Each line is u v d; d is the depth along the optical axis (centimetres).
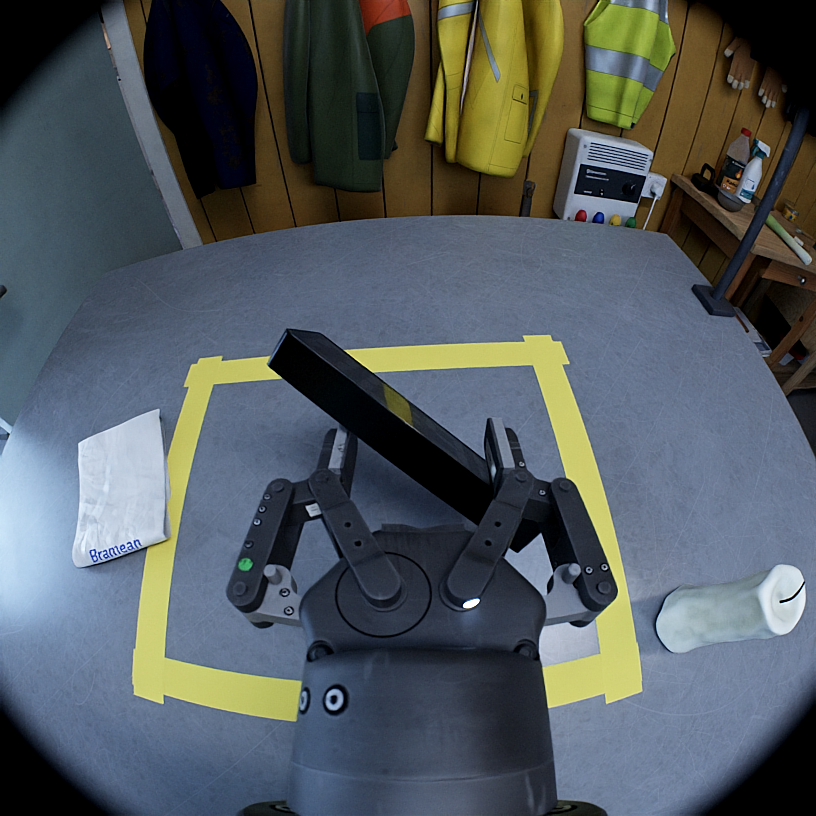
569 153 82.0
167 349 39.2
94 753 13.9
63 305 56.2
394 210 104.7
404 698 6.3
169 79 50.7
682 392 32.9
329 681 7.2
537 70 57.2
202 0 40.6
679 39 47.3
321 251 48.6
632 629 20.9
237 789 14.8
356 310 40.7
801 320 86.5
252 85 61.9
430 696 6.3
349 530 12.4
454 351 36.6
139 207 78.9
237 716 18.4
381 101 70.1
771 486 25.6
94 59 41.1
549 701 18.8
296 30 46.0
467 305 40.6
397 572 11.6
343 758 5.4
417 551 12.3
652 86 58.7
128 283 49.8
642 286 43.2
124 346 40.4
